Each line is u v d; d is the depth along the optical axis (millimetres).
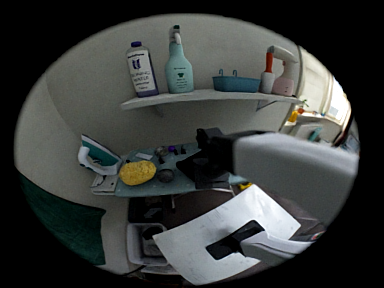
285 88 277
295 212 709
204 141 218
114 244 418
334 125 925
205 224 278
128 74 305
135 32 150
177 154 529
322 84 551
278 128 649
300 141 61
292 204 803
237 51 259
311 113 993
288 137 77
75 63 177
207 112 499
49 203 175
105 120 446
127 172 337
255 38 179
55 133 326
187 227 274
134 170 342
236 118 547
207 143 193
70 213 258
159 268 340
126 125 492
